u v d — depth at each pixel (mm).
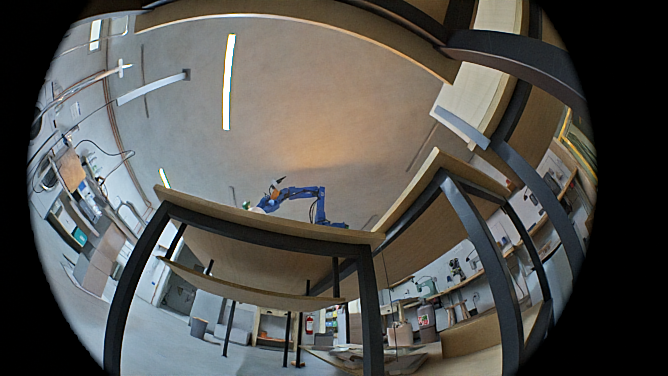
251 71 1534
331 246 468
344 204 2827
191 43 1227
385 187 2544
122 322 106
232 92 1679
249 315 2518
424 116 1752
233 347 1402
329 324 4710
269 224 437
